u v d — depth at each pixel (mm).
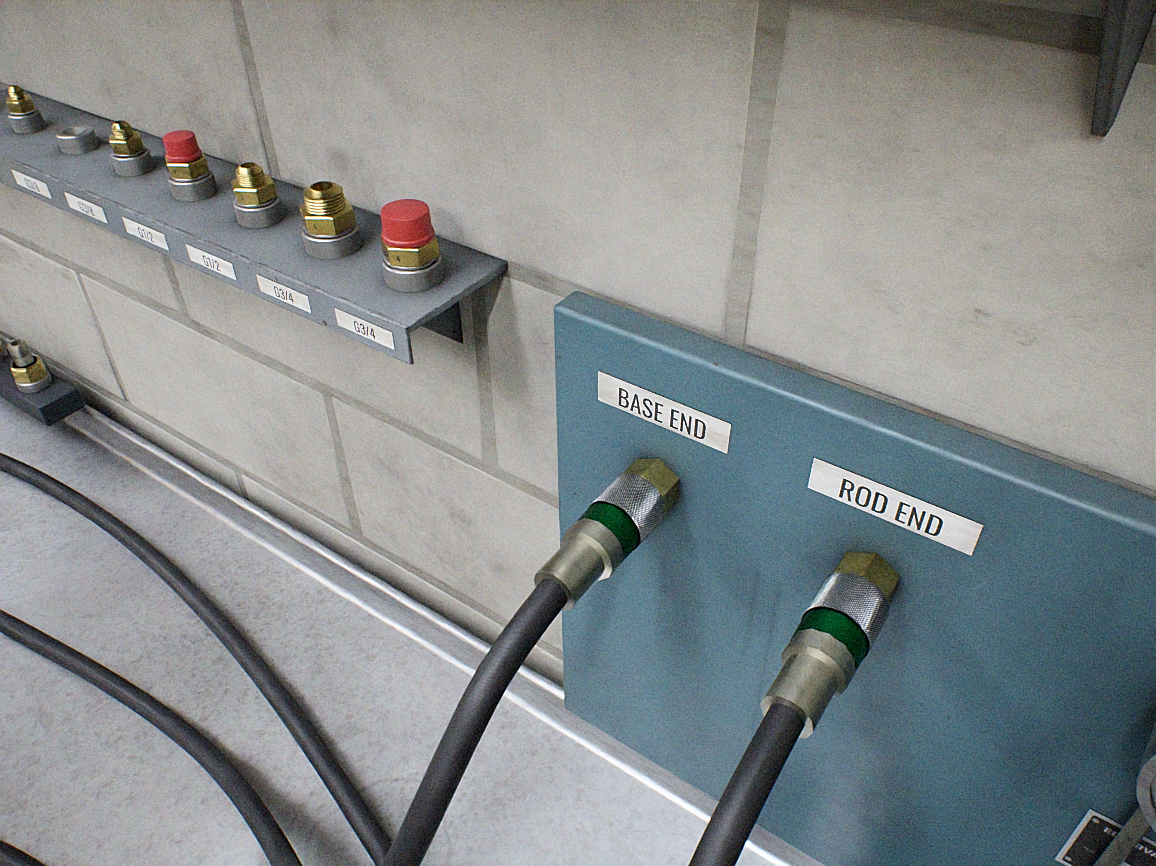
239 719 850
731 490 539
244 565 998
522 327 637
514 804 787
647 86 478
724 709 665
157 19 686
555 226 568
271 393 905
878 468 468
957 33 381
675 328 523
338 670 892
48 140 768
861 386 503
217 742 832
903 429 453
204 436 1056
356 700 866
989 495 439
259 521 1002
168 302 928
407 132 598
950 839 596
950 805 578
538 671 895
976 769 547
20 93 768
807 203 460
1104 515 410
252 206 638
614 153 513
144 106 759
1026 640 473
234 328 876
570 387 572
